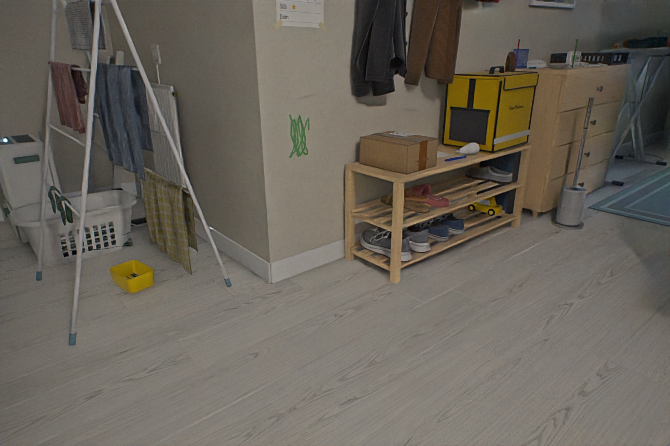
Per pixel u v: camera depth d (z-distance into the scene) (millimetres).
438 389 1331
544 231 2442
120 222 2207
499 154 2170
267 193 1797
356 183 2095
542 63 2567
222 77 1836
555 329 1606
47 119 1840
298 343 1541
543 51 2810
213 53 1846
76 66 1549
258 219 1888
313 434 1182
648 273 1990
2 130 2566
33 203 2307
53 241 2043
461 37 2288
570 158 2593
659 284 1900
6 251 2269
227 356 1481
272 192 1811
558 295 1822
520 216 2476
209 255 2200
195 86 2045
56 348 1534
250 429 1199
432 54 2024
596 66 2519
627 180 3324
